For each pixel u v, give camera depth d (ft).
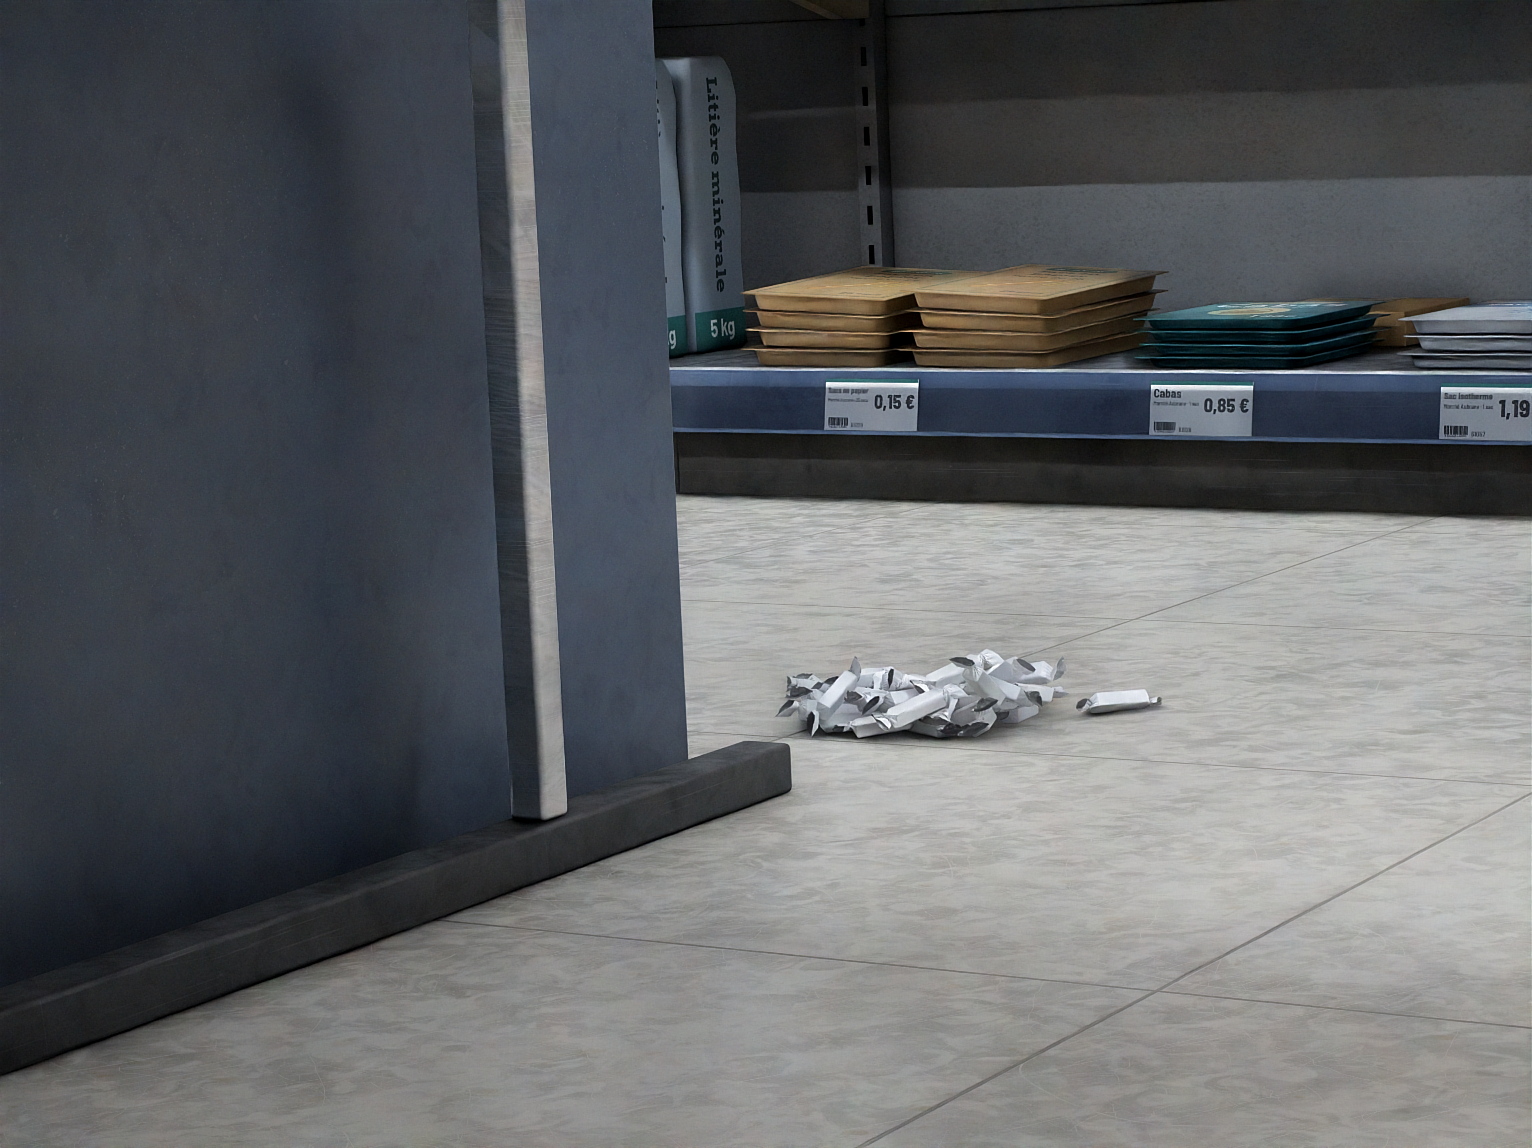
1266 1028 6.555
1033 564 12.452
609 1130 6.112
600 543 8.715
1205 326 13.719
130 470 7.340
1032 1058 6.429
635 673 8.855
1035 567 12.379
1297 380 13.348
